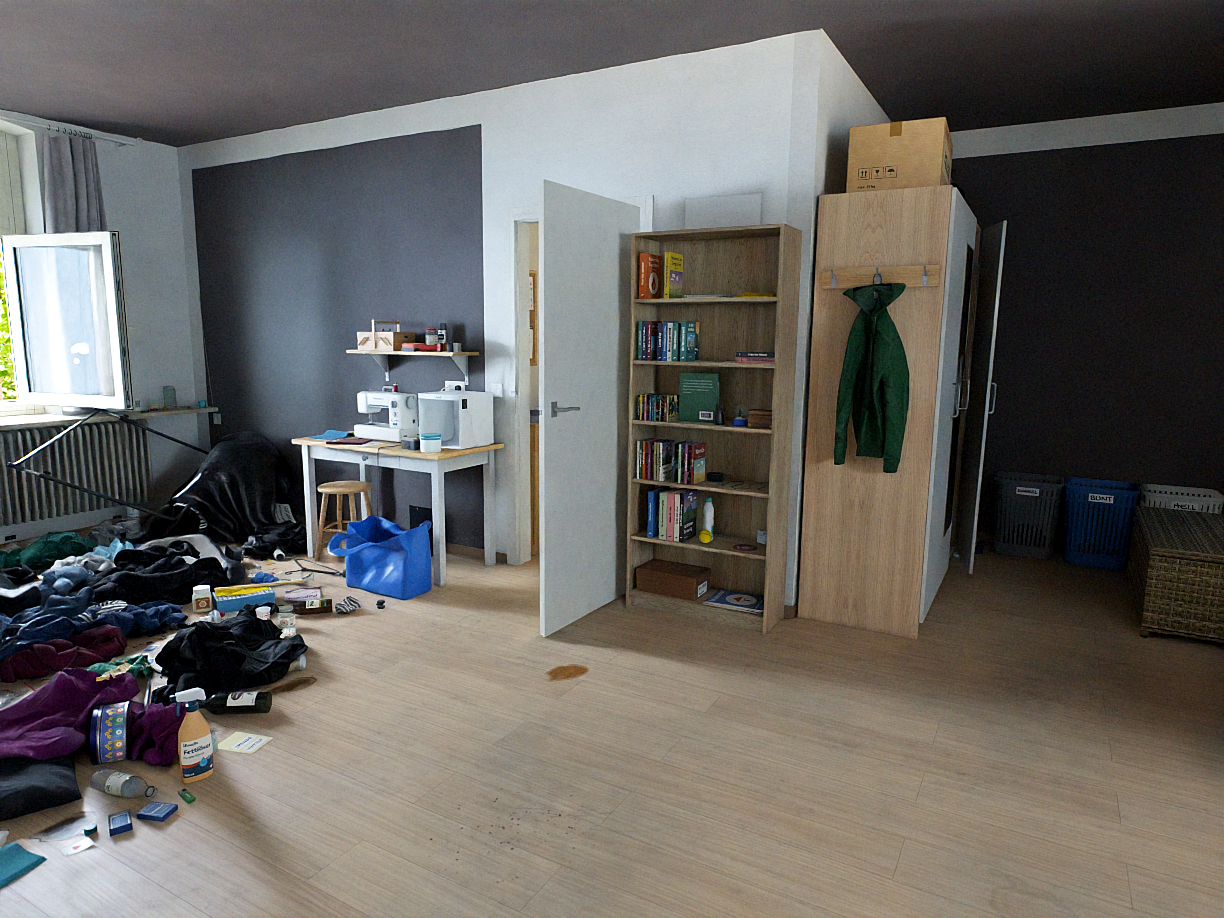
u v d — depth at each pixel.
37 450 4.547
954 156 5.124
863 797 2.343
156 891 1.920
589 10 3.254
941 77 4.045
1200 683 3.147
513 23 3.399
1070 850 2.110
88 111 4.840
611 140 3.987
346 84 4.260
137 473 5.539
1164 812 2.284
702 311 3.829
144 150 5.559
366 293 4.990
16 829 2.152
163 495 5.899
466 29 3.472
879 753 2.592
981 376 4.321
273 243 5.369
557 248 3.342
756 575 3.870
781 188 3.589
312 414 5.399
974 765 2.525
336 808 2.262
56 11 3.321
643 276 3.695
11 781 2.254
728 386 3.813
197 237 5.777
